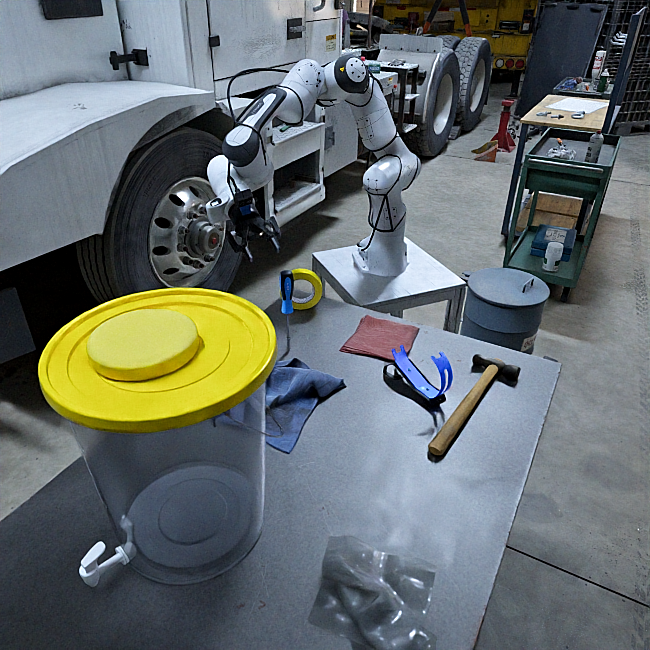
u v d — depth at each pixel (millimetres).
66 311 3218
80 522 979
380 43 5388
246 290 3447
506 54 8376
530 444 1150
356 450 1132
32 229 1980
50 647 798
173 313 817
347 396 1275
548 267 3332
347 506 1013
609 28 6049
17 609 845
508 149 6151
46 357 747
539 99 7066
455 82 5858
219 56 2863
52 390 689
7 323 2028
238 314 860
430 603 859
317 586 881
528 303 2397
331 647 802
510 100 6085
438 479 1069
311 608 850
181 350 742
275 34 3226
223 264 3164
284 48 3340
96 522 979
